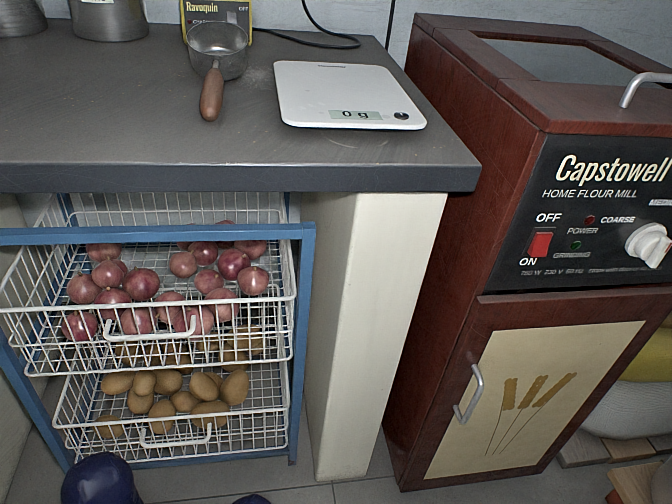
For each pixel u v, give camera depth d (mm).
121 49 690
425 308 800
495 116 556
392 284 643
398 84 626
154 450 1024
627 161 518
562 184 524
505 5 909
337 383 774
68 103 521
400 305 673
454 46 659
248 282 862
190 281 1236
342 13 872
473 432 842
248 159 457
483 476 984
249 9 720
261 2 838
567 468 1081
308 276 669
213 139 484
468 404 773
